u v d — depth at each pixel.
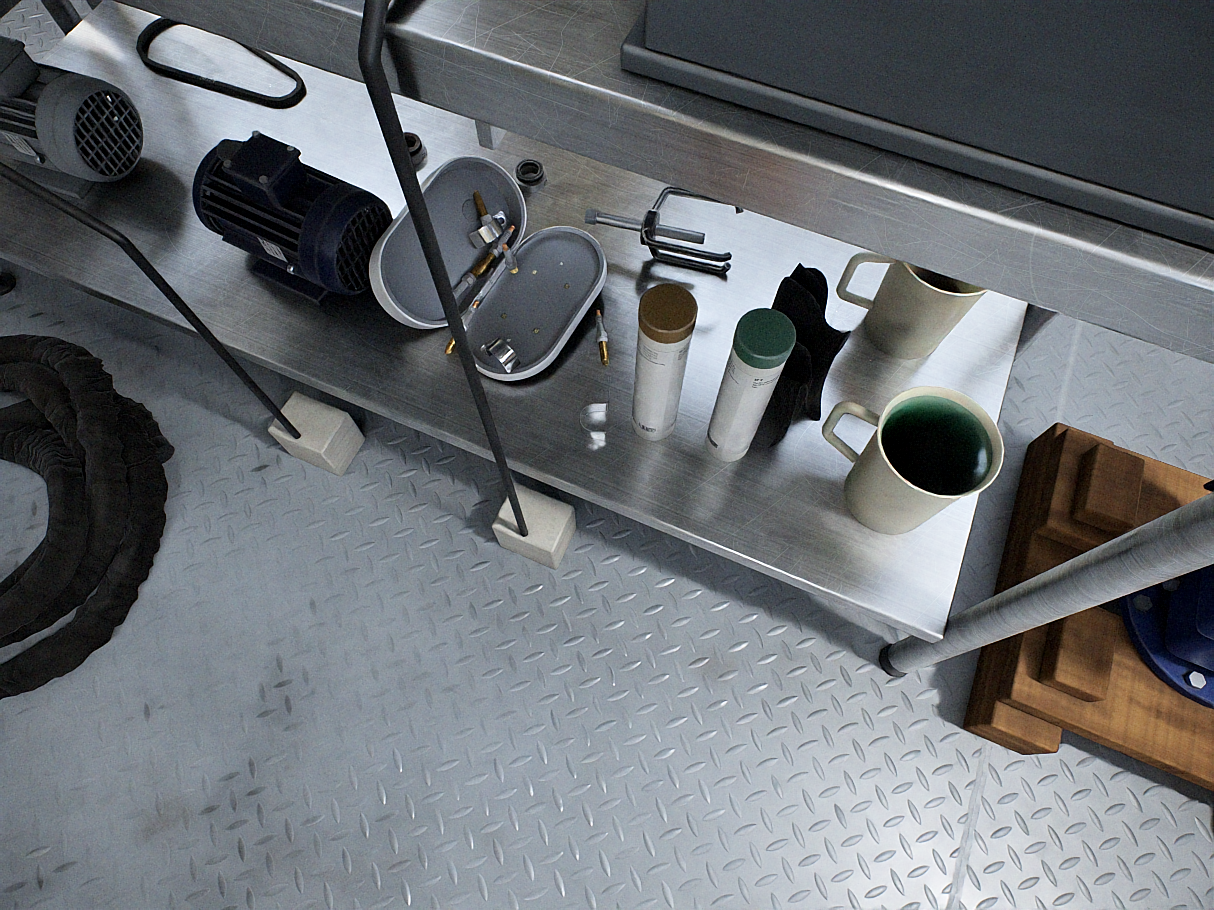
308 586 1.040
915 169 0.294
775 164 0.306
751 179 0.318
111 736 0.962
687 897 0.887
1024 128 0.268
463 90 0.343
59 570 0.988
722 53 0.292
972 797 0.929
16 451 1.086
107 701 0.980
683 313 0.677
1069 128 0.261
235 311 0.962
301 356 0.934
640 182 1.045
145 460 1.069
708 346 0.937
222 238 0.952
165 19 1.174
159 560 1.056
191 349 1.196
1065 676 0.842
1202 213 0.268
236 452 1.123
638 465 0.873
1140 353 1.184
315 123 1.093
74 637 0.983
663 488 0.861
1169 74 0.234
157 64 1.131
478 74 0.331
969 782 0.936
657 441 0.885
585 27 0.328
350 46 0.349
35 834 0.917
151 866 0.903
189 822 0.922
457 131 1.085
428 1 0.335
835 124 0.296
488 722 0.967
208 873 0.899
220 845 0.911
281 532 1.072
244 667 0.996
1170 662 0.865
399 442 1.128
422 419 0.898
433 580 1.042
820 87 0.287
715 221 1.017
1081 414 1.141
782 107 0.299
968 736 0.957
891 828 0.915
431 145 1.075
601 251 0.940
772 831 0.915
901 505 0.753
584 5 0.334
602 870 0.899
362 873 0.899
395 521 1.078
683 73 0.304
